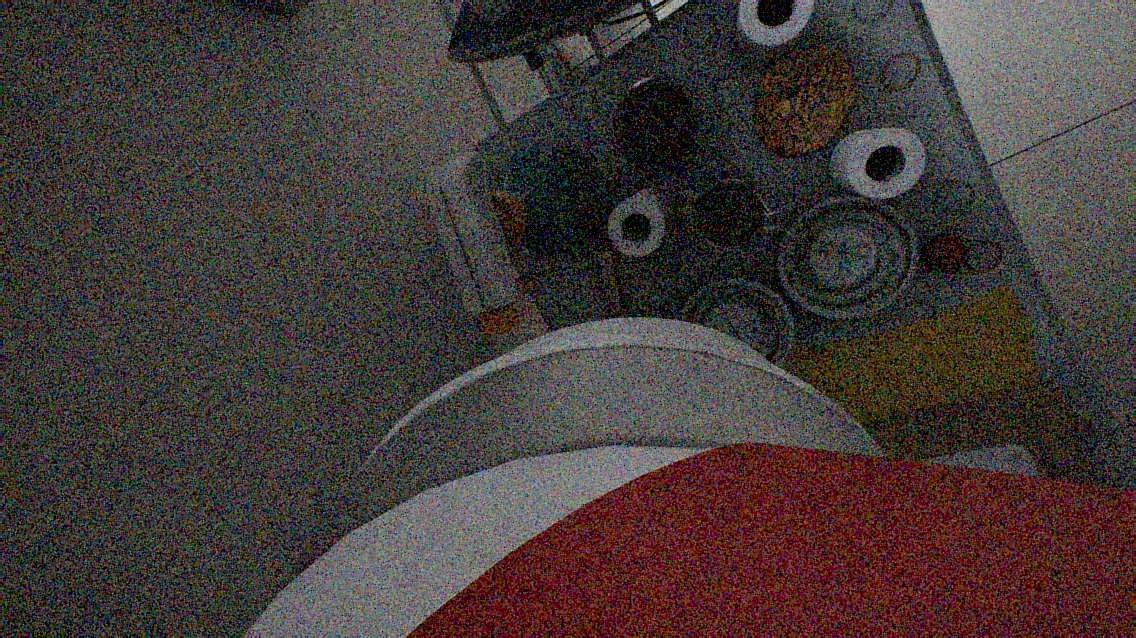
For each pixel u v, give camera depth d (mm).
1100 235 1162
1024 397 447
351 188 440
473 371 66
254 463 284
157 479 248
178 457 257
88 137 288
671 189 482
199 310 294
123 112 309
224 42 394
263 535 274
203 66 369
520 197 363
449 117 651
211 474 266
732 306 489
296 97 432
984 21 1112
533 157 407
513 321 312
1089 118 1118
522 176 388
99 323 255
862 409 495
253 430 290
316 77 464
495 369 63
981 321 454
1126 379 1221
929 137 430
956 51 1132
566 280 528
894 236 440
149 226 292
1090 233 1164
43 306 242
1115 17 1075
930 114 426
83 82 299
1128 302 1183
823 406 60
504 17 436
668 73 459
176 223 304
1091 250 1172
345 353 362
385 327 404
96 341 251
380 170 484
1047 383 452
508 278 311
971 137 426
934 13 1124
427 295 465
